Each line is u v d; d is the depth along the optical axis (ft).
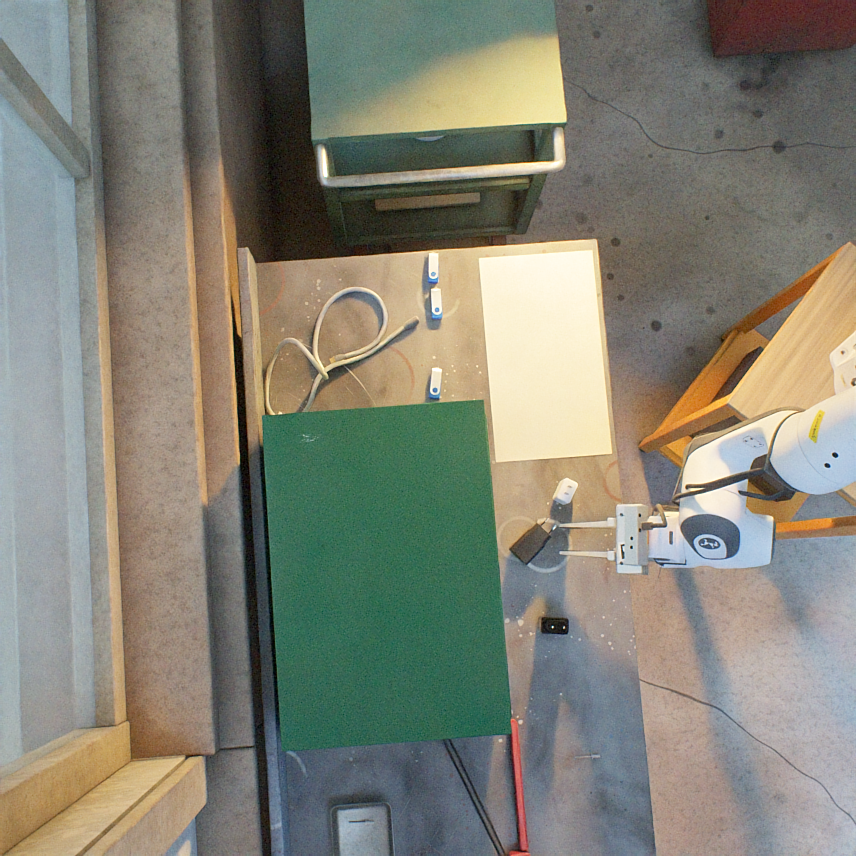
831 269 6.588
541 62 6.528
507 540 6.162
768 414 5.107
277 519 5.447
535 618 6.113
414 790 5.999
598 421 6.242
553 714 6.052
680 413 8.577
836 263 6.592
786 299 7.632
